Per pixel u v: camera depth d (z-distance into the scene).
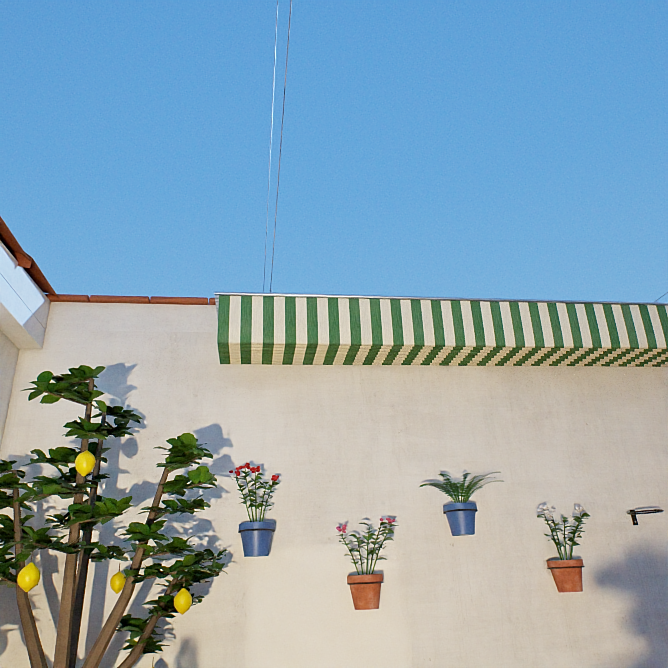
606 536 2.668
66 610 1.708
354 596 2.298
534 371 2.969
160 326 2.777
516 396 2.896
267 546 2.322
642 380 3.039
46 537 1.621
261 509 2.374
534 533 2.625
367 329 2.579
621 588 2.580
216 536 2.428
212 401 2.663
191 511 1.914
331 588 2.409
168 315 2.806
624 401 2.972
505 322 2.695
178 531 2.415
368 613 2.390
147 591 2.307
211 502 2.481
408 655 2.347
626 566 2.624
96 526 2.378
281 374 2.765
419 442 2.724
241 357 2.634
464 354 2.727
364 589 2.282
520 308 2.736
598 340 2.735
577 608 2.518
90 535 2.043
